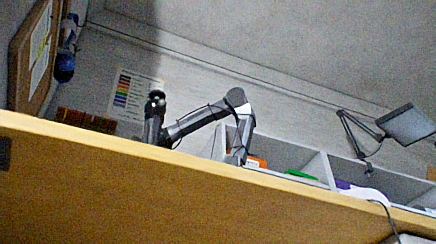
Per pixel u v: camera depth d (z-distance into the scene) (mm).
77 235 790
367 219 757
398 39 2654
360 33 2607
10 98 1045
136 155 592
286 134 2516
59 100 1919
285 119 2622
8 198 675
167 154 618
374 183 2163
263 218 754
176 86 2364
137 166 614
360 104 3091
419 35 2635
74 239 803
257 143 1880
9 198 675
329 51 2714
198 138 2148
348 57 2759
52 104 1886
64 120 1834
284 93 2811
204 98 2402
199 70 2574
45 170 616
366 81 2939
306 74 2872
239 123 1047
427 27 2590
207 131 2216
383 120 1936
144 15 2471
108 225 763
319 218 755
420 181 2147
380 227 782
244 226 779
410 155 2989
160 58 2480
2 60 904
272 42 2644
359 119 3034
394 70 2862
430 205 2189
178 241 826
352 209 728
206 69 2616
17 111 1109
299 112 2750
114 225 763
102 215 732
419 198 2264
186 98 2329
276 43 2651
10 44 919
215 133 1761
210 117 1129
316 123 2748
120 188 662
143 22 2510
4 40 876
